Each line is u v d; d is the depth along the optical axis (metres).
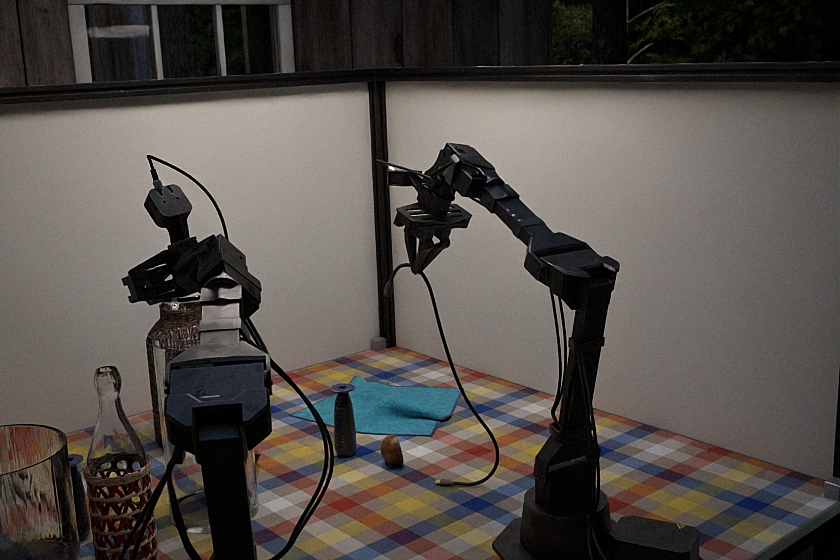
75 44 2.260
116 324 2.048
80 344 2.003
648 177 1.844
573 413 1.396
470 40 2.995
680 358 1.860
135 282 1.257
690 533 1.402
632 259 1.905
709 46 8.244
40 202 1.908
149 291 1.267
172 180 2.082
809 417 1.679
